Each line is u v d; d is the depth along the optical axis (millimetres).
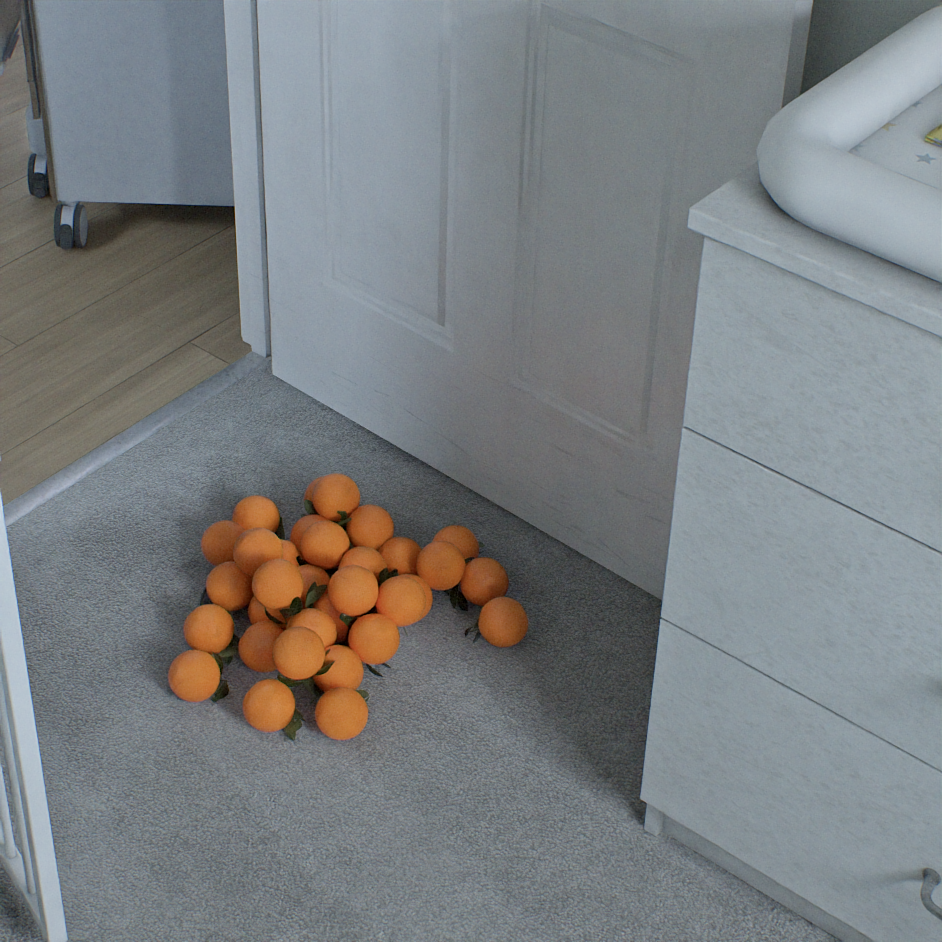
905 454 1898
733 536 2099
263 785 2516
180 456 3016
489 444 2881
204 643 2654
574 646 2719
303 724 2598
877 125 1964
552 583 2815
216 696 2611
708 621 2187
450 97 2623
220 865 2417
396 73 2660
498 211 2644
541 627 2746
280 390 3148
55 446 3029
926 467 1889
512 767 2548
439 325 2852
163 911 2362
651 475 2679
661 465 2657
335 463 3011
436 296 2815
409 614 2647
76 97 3273
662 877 2416
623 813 2493
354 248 2889
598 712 2625
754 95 2271
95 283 3366
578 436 2742
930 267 1792
